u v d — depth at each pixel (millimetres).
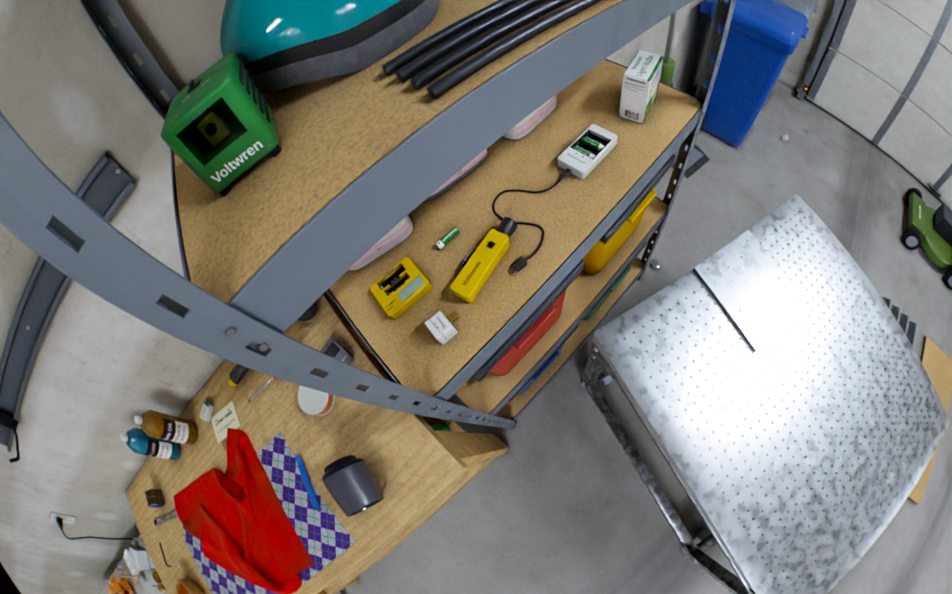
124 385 435
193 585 324
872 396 536
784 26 1209
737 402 616
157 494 451
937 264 1250
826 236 770
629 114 752
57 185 59
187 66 349
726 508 506
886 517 361
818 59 1819
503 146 763
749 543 452
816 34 1775
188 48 335
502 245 602
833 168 1806
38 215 52
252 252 187
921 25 1002
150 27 264
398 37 282
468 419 728
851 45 1564
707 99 751
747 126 1772
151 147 360
